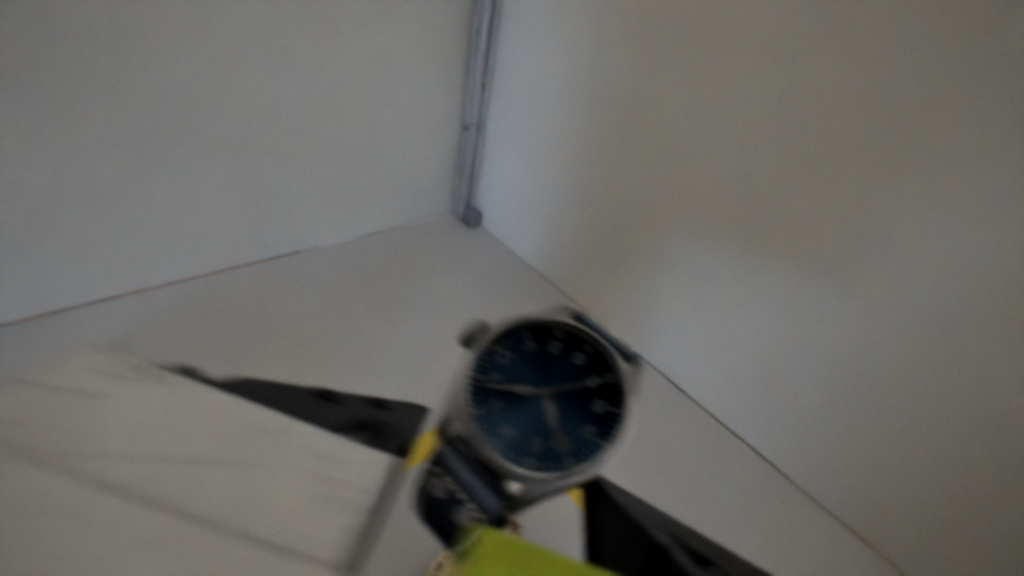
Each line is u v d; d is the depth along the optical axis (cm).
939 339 26.8
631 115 37.0
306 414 7.2
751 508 34.1
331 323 40.2
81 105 29.8
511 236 53.5
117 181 33.4
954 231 24.8
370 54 40.0
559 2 38.7
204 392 6.0
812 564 31.7
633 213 39.9
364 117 43.0
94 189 32.8
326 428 6.9
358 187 46.9
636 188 38.9
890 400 29.7
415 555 27.4
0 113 27.7
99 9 27.9
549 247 49.2
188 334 36.4
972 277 24.9
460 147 52.1
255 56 34.5
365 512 5.2
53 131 29.7
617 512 10.2
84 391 5.2
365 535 6.0
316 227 46.4
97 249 35.1
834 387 32.0
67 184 31.7
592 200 42.8
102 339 34.6
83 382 5.3
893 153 25.7
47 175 30.7
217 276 41.9
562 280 49.4
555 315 12.2
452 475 10.4
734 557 9.3
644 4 33.4
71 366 5.5
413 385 36.8
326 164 43.2
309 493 5.1
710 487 34.8
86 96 29.7
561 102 41.9
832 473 34.0
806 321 32.0
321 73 38.3
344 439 6.2
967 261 24.8
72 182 31.8
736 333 36.2
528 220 50.4
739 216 33.2
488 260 51.8
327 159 43.0
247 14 32.7
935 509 29.7
